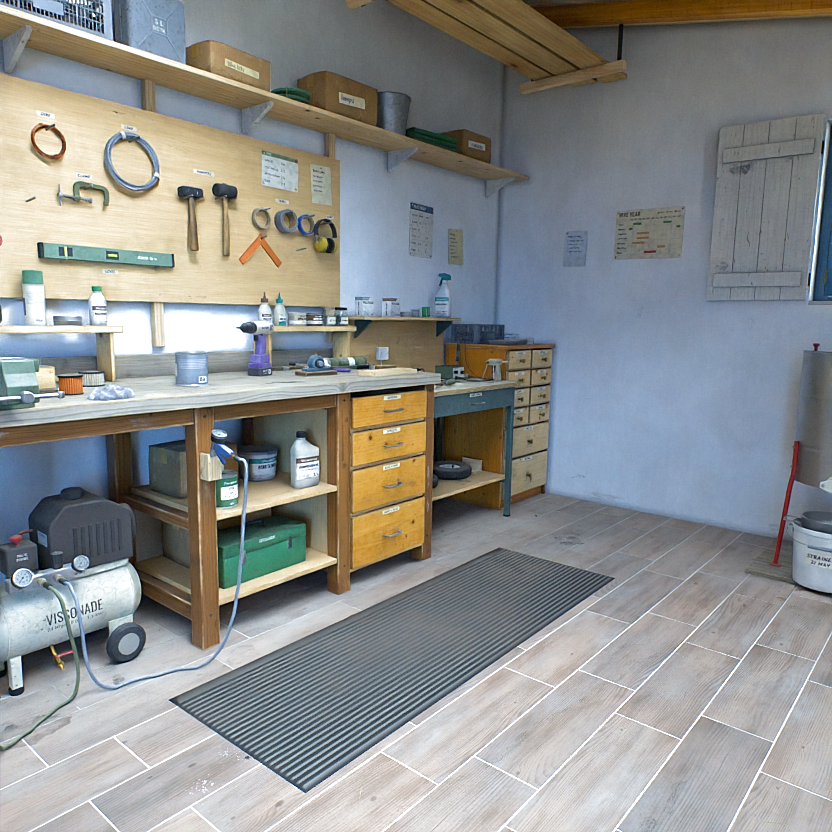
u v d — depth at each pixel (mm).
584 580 3018
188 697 2050
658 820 1578
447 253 4189
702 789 1685
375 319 3532
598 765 1770
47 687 2095
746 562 3288
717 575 3113
